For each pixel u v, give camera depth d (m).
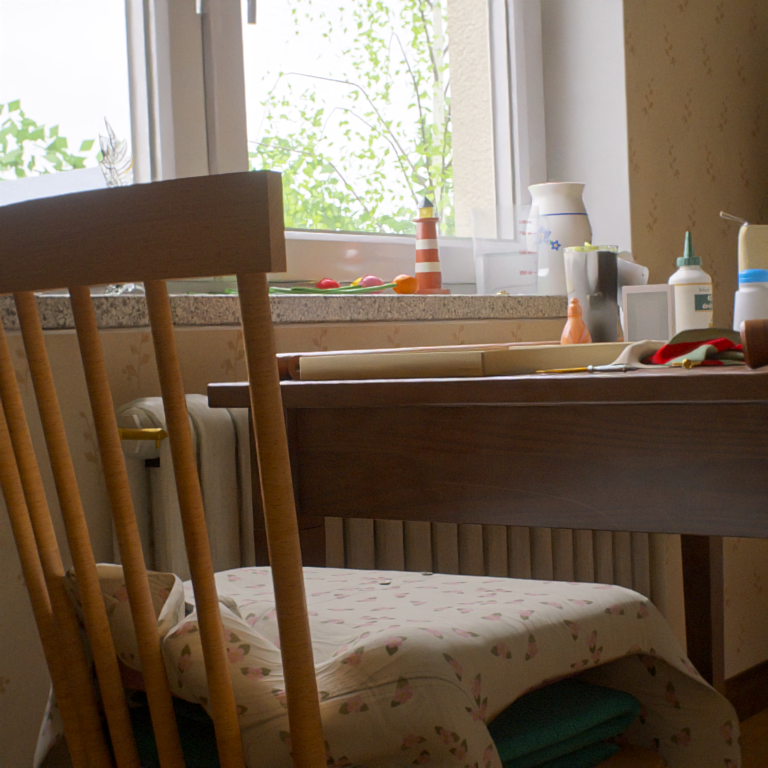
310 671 0.933
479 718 0.974
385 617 1.060
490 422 1.386
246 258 0.871
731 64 2.975
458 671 0.978
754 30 3.067
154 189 0.899
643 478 1.292
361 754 0.961
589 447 1.323
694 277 2.045
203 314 1.719
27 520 1.133
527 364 1.415
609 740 1.212
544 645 1.040
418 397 1.377
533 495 1.362
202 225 0.883
